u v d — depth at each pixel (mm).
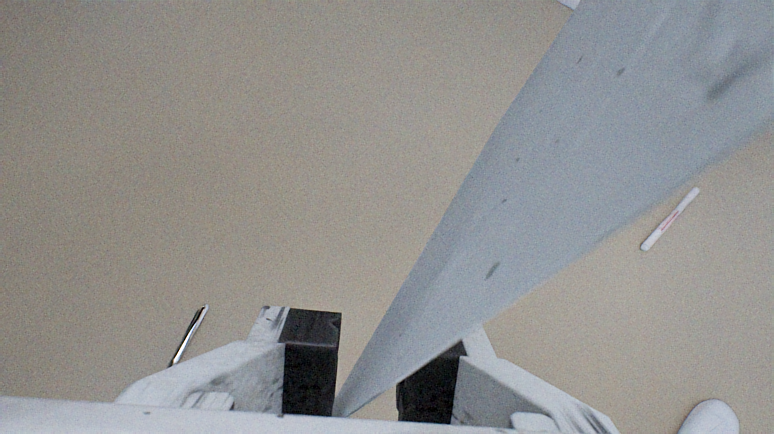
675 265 605
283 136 588
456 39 737
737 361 554
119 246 485
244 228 520
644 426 496
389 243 544
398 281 523
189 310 467
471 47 734
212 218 518
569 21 139
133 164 532
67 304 449
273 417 53
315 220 541
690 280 598
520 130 84
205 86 603
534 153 52
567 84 60
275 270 503
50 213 488
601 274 577
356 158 593
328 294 501
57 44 592
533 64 742
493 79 709
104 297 458
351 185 572
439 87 680
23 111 538
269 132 587
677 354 544
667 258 608
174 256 490
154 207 512
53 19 610
